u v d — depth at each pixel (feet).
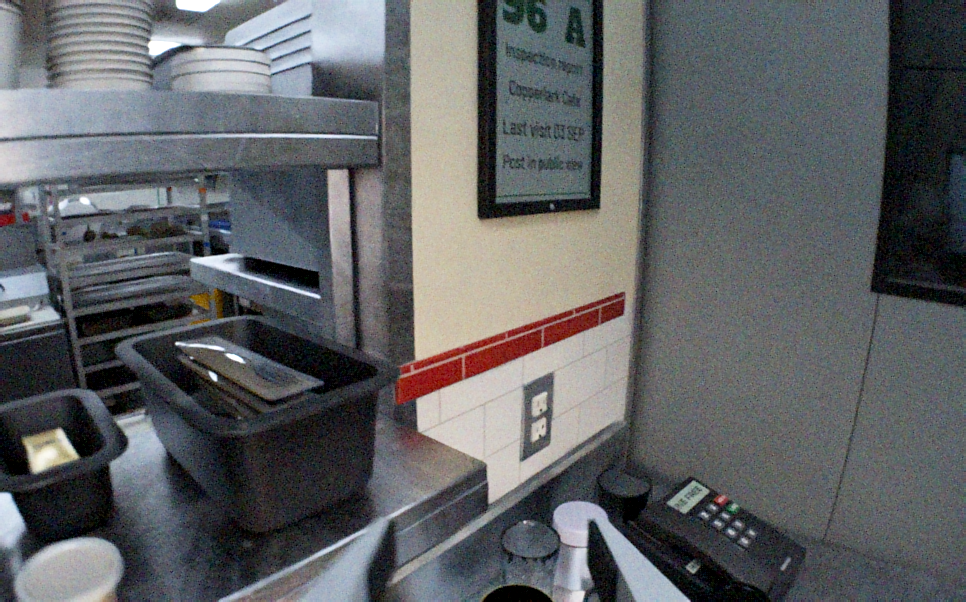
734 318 2.805
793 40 2.328
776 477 2.762
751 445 2.839
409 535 1.357
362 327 1.864
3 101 0.894
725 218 2.746
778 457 2.741
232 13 12.611
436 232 1.854
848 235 2.341
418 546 1.390
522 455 2.446
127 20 1.168
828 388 2.514
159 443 1.602
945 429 2.140
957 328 2.058
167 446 1.478
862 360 2.381
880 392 2.339
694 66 2.693
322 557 1.155
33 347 6.008
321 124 1.474
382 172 1.656
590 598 2.135
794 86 2.377
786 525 2.750
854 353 2.404
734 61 2.547
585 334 2.721
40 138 0.967
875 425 2.372
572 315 2.546
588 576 2.171
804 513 2.672
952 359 2.089
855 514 2.481
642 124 2.844
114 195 17.991
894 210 2.173
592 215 2.594
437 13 1.691
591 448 2.757
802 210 2.471
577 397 2.766
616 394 3.110
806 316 2.543
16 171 0.940
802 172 2.437
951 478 2.135
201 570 1.063
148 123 1.132
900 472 2.305
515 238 2.179
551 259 2.391
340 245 1.770
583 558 2.141
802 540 2.387
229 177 2.808
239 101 1.286
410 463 1.550
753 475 2.852
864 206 2.267
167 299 7.673
